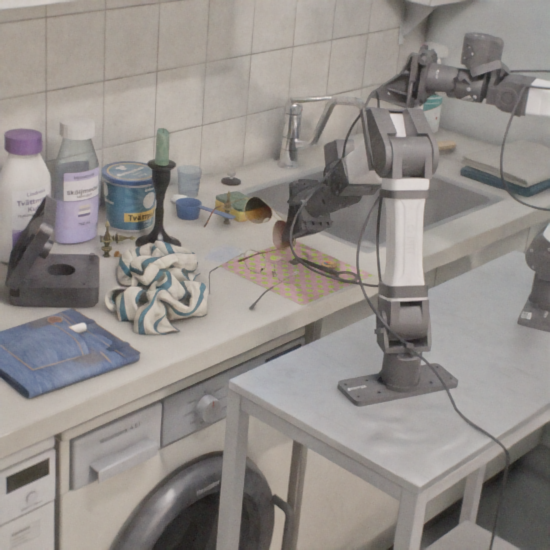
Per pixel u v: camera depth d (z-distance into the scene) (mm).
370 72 3109
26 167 2158
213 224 2489
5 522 1816
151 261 2128
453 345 2046
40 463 1827
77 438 1881
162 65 2532
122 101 2481
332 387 1876
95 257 2180
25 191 2162
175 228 2452
